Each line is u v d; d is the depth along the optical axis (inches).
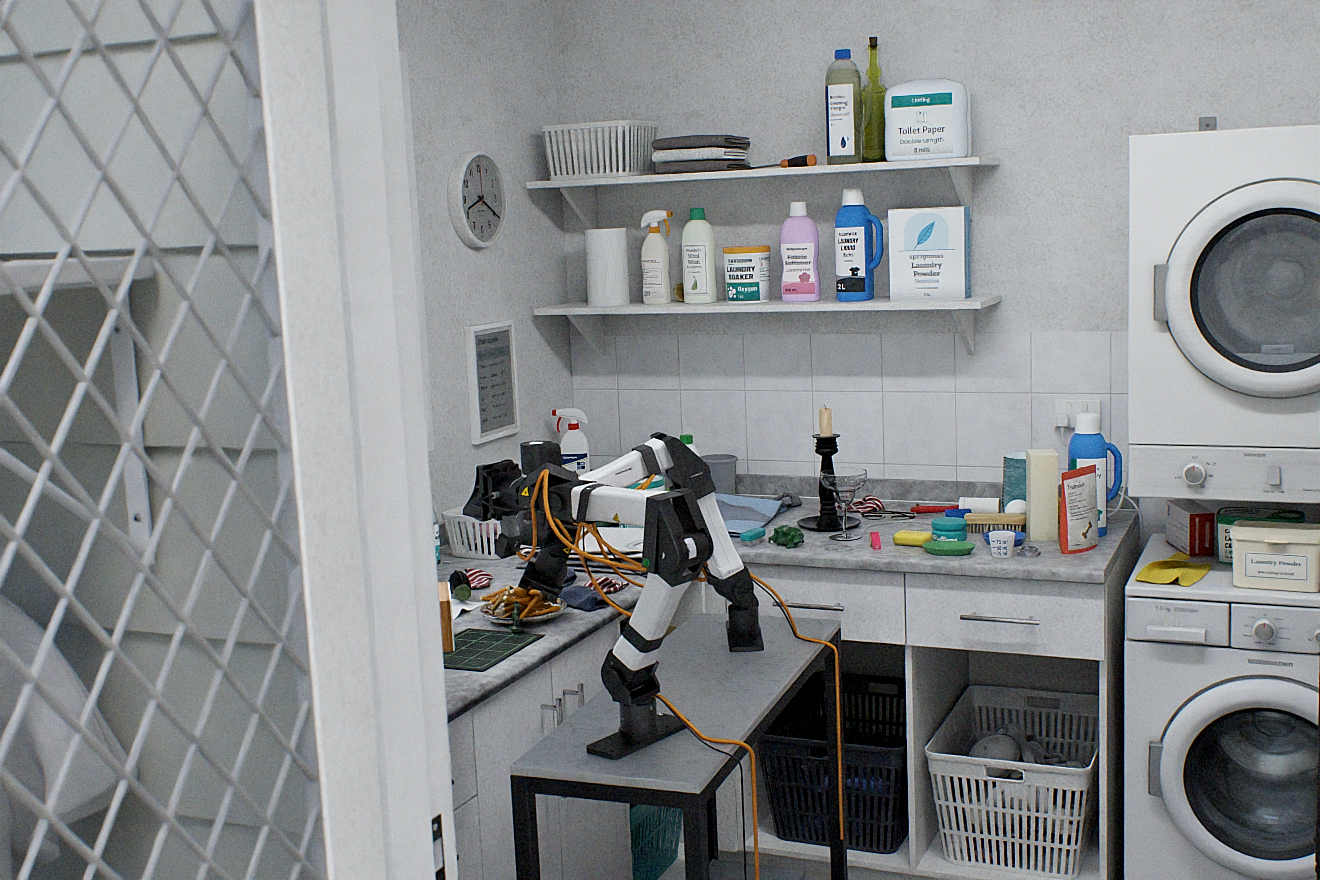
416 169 144.60
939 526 140.82
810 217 160.66
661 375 170.65
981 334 155.12
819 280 155.99
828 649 122.29
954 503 158.52
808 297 155.50
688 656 117.64
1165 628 128.50
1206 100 143.00
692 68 163.38
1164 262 126.73
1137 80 145.20
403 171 50.29
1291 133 121.24
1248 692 125.79
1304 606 124.58
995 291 153.95
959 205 154.03
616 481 115.26
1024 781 141.84
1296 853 126.84
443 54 148.56
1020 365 154.00
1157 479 129.65
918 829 142.09
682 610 144.40
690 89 163.86
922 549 138.71
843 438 163.02
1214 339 125.18
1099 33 145.92
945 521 141.63
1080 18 146.40
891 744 153.26
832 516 149.58
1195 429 127.87
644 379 171.60
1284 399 124.64
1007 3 148.95
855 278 152.37
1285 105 140.32
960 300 147.40
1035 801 136.98
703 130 164.01
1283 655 125.86
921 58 153.22
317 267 44.26
